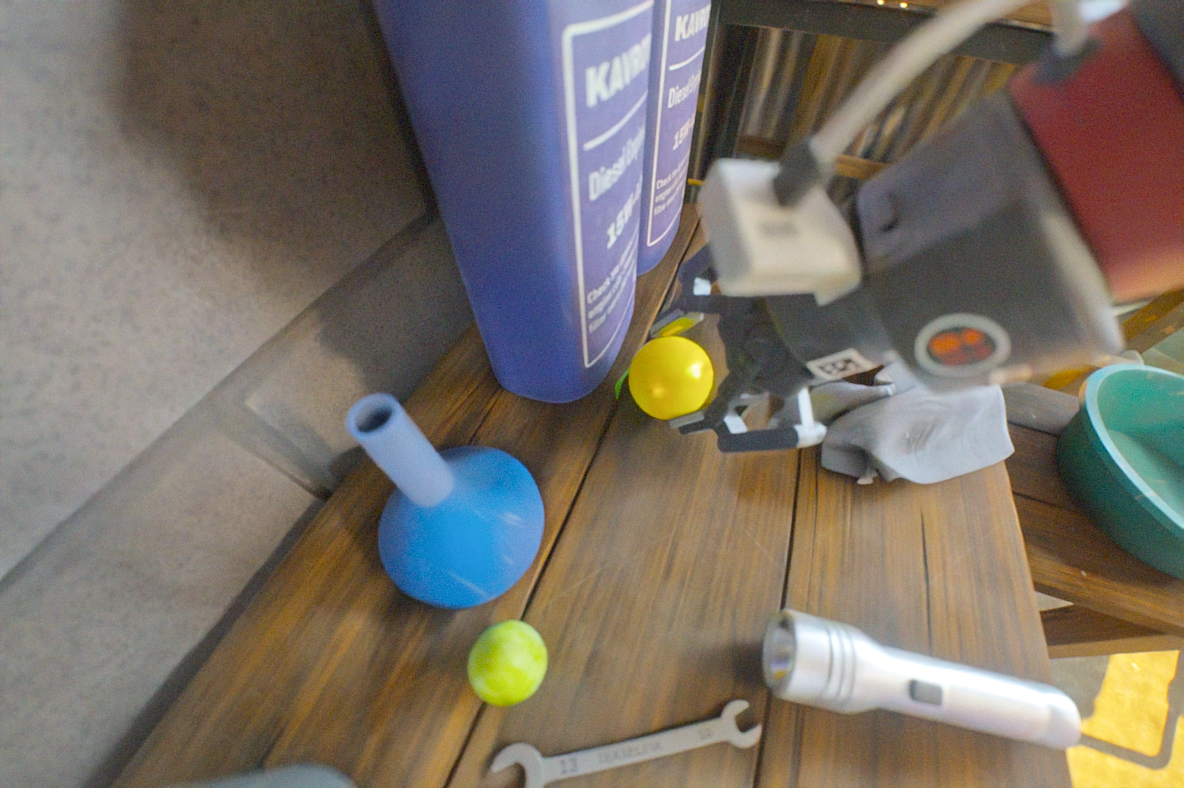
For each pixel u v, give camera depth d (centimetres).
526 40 13.8
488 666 17.2
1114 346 9.4
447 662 22.0
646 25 20.2
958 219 10.4
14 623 14.6
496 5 12.9
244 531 24.2
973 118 11.3
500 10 13.0
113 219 14.7
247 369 22.4
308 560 25.2
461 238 21.9
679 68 29.2
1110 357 9.7
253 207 19.7
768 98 152.7
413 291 33.6
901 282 11.5
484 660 17.5
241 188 18.9
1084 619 60.8
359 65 22.5
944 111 133.7
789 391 20.5
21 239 12.5
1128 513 42.9
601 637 23.0
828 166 9.3
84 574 16.6
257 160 19.2
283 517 26.9
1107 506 45.3
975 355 11.1
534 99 15.5
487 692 17.1
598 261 24.4
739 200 10.6
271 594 23.8
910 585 24.5
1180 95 7.4
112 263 15.1
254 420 23.6
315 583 24.4
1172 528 37.9
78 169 13.3
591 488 28.9
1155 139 7.9
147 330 16.9
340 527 26.7
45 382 14.1
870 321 15.1
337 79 21.6
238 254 19.8
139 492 18.3
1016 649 22.0
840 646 19.0
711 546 26.3
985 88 124.7
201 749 18.8
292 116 20.0
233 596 24.5
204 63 15.8
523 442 31.1
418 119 17.2
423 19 13.5
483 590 22.9
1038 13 43.3
